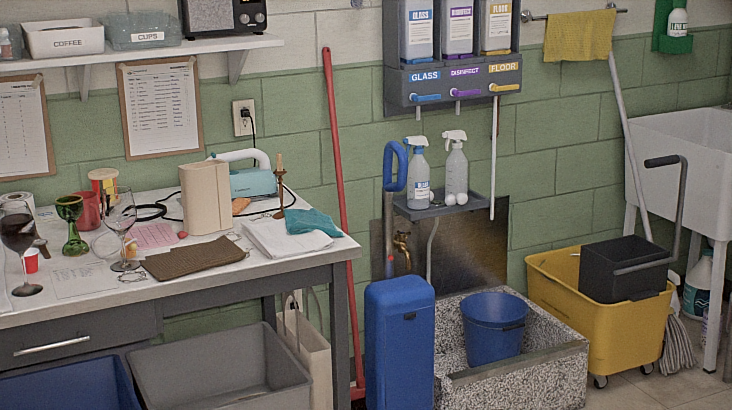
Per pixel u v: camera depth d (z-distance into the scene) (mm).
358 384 3124
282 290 2342
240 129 2883
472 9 3003
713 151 3149
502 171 3408
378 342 2626
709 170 3186
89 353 2812
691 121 3723
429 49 2977
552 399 3106
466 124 3275
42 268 2251
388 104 3092
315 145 3037
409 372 2686
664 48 3514
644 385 3322
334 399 2538
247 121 2885
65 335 2105
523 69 3311
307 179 3062
